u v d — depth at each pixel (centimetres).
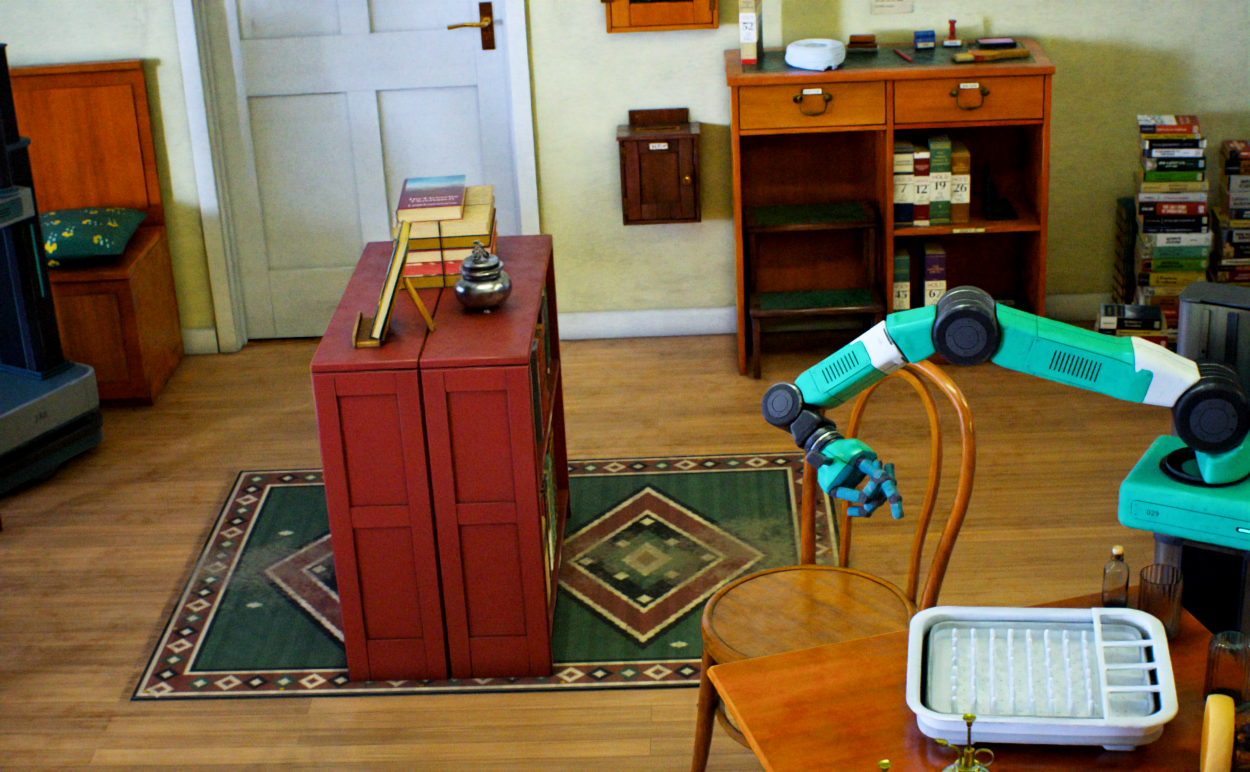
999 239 595.1
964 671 271.1
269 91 595.3
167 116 591.5
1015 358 284.1
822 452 289.7
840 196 591.5
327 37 588.0
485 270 415.5
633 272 606.8
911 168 555.7
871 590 360.4
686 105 584.8
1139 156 586.0
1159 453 295.8
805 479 368.6
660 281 607.7
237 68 592.7
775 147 586.0
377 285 439.9
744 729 268.2
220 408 577.8
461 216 433.0
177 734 410.7
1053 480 501.7
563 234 602.6
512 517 409.0
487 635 421.3
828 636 345.6
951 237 595.4
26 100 586.0
